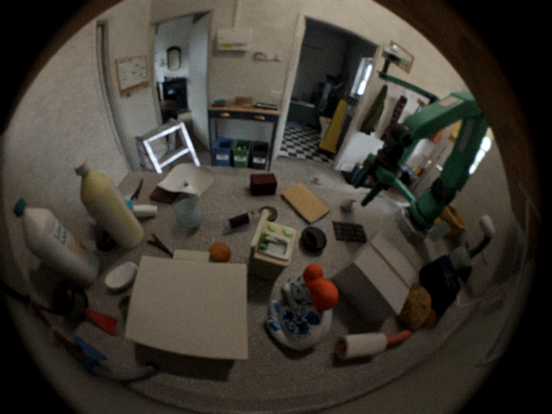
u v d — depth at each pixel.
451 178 0.286
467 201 0.421
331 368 0.210
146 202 0.418
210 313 0.187
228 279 0.224
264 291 0.314
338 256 0.391
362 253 0.285
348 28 0.869
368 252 0.288
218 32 0.968
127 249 0.308
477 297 0.233
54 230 0.125
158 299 0.182
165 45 2.186
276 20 0.918
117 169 0.436
